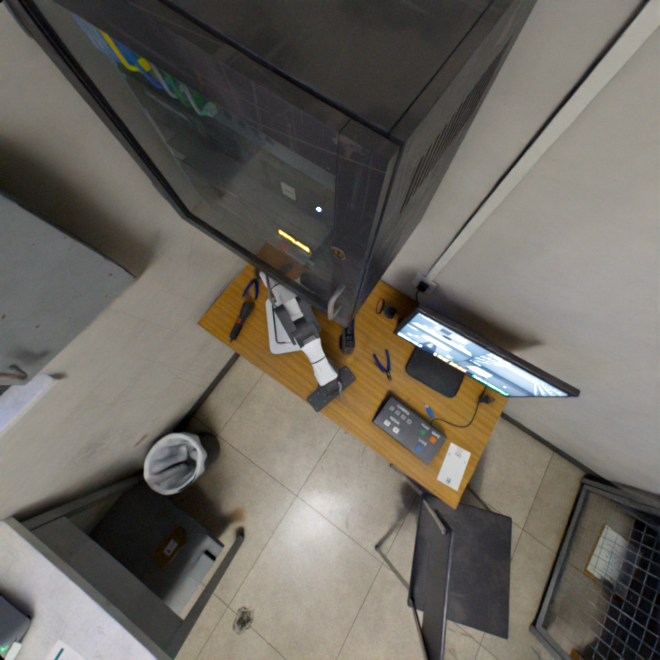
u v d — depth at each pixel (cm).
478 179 58.2
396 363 110.3
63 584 85.5
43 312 52.0
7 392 71.4
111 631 83.2
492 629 114.0
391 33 23.6
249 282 115.7
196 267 96.8
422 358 109.8
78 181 54.7
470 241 73.2
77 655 81.6
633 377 80.6
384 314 114.3
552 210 54.8
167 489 133.2
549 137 44.6
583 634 152.6
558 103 42.2
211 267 104.0
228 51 22.6
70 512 107.3
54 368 73.2
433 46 23.4
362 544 157.8
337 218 30.7
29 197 50.4
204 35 22.9
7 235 41.9
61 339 57.8
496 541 121.6
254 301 114.5
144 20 23.8
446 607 85.8
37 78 43.8
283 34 23.0
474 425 105.5
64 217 56.1
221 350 153.0
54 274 49.8
